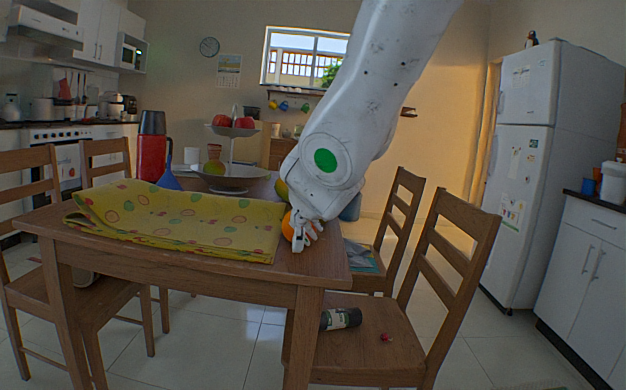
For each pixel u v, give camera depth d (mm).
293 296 642
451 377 1278
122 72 3614
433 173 3813
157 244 608
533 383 1177
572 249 1412
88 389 767
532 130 1700
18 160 892
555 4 2160
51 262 657
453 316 732
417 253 1070
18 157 892
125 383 1039
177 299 1712
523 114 1802
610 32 1571
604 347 1042
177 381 1118
